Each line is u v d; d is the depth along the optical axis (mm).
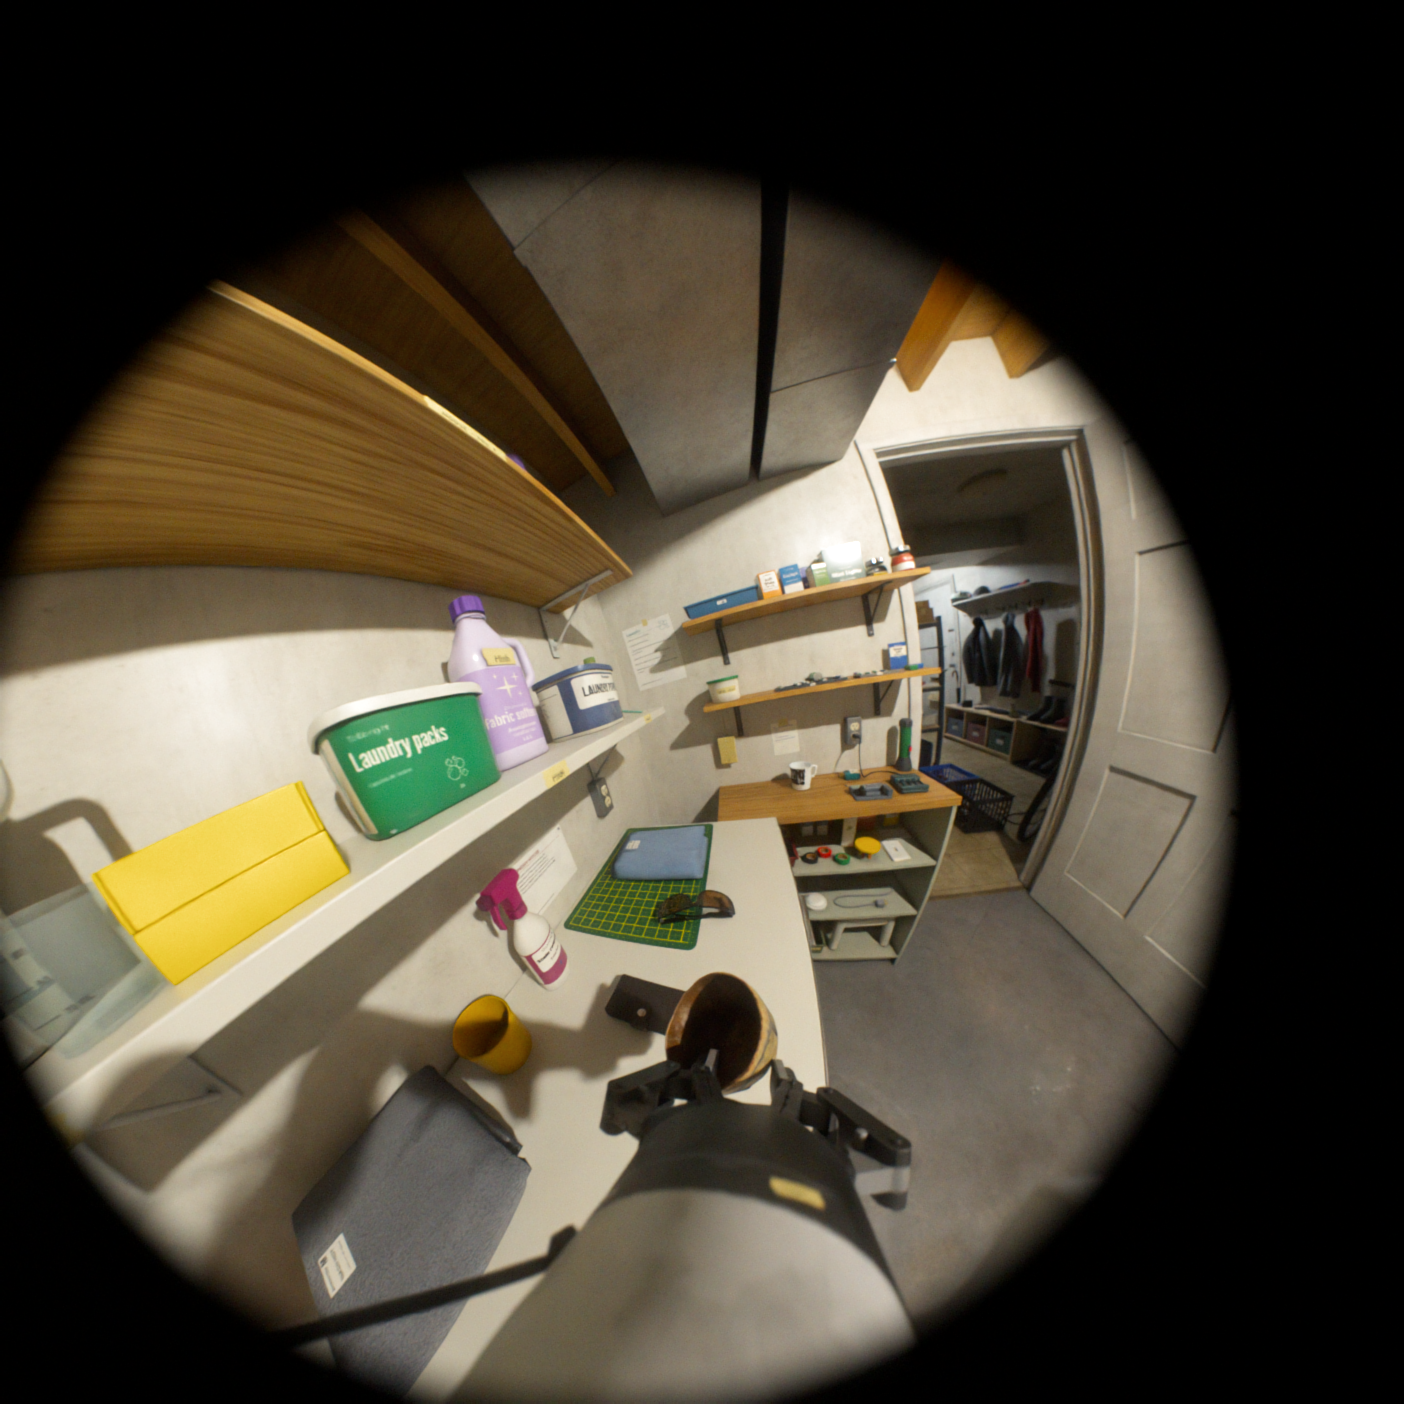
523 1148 168
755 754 980
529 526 301
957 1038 343
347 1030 188
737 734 982
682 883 561
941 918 707
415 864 127
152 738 81
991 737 1321
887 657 606
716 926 424
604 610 997
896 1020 517
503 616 510
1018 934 416
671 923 464
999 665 1191
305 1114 111
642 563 848
